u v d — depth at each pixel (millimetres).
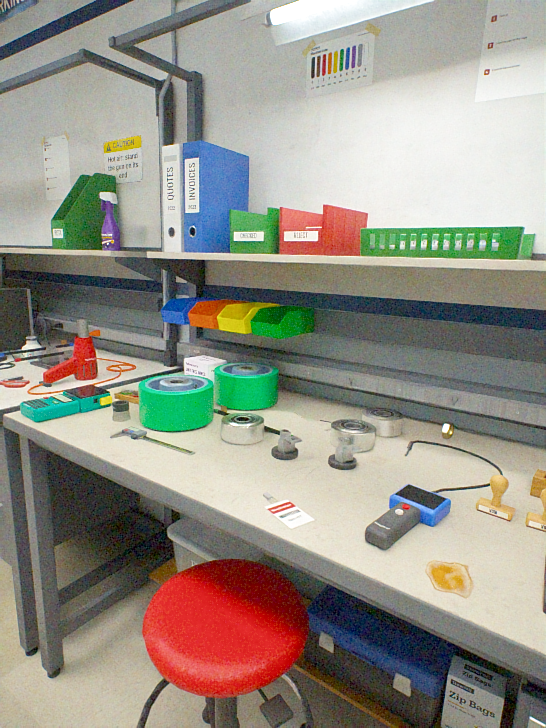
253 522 803
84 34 1942
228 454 1076
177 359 1938
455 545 754
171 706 1414
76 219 1829
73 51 2001
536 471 943
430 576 678
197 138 1633
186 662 877
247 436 1127
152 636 938
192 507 879
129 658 1577
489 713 1135
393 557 719
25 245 2481
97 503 1754
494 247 955
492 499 850
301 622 985
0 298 2038
